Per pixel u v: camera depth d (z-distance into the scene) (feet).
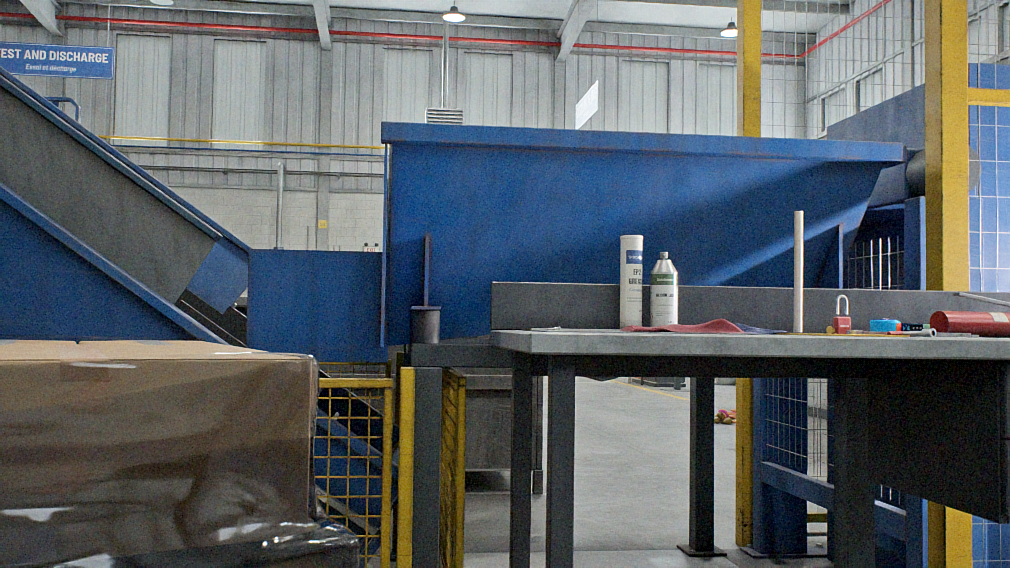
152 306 7.852
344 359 8.613
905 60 55.949
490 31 67.054
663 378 46.779
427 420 7.765
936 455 6.607
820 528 13.861
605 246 8.418
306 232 64.794
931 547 8.195
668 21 66.203
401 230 8.144
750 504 12.547
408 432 7.676
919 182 8.767
